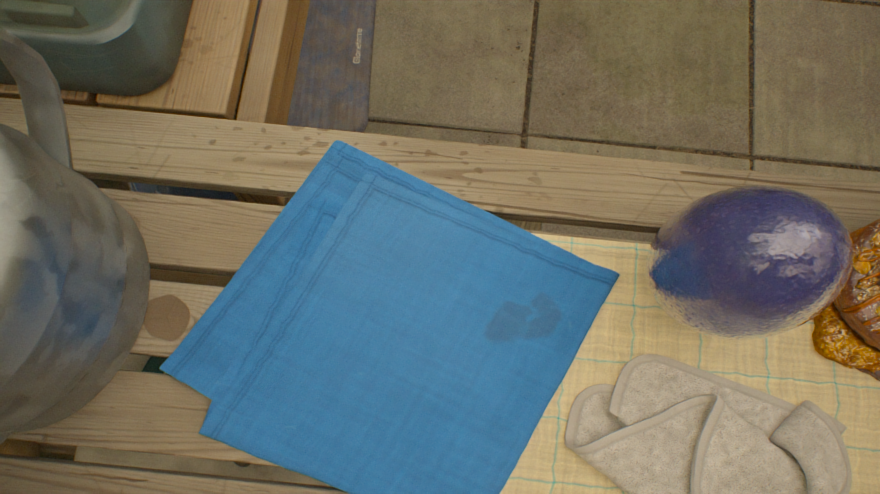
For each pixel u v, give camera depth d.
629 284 0.432
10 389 0.315
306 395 0.409
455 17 1.383
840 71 1.370
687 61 1.369
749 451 0.391
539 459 0.405
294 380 0.411
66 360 0.345
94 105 0.472
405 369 0.409
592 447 0.391
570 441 0.404
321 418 0.405
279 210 0.442
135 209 0.440
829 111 1.347
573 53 1.369
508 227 0.440
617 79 1.356
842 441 0.399
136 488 0.398
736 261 0.325
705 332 0.375
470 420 0.405
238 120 0.480
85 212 0.347
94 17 0.450
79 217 0.338
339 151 0.452
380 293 0.425
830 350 0.415
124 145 0.452
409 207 0.440
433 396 0.407
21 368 0.311
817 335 0.421
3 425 0.350
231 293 0.426
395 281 0.426
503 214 0.450
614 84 1.353
